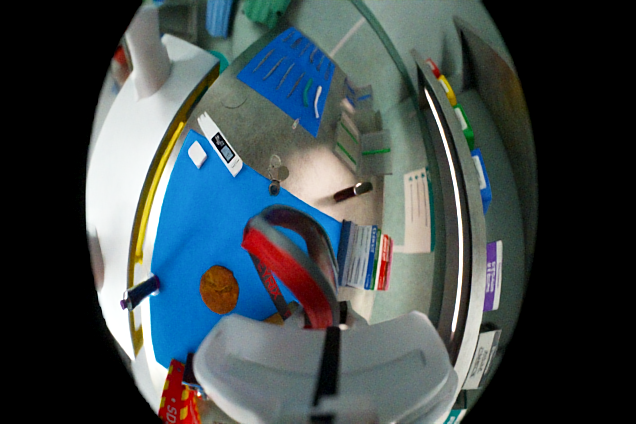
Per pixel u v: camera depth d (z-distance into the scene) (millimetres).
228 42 555
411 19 259
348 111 556
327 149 434
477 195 114
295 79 393
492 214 134
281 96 353
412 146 538
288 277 102
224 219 236
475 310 60
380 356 57
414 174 495
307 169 376
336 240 404
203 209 211
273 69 338
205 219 211
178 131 588
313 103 426
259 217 104
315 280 100
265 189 298
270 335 81
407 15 256
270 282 168
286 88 365
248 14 379
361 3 314
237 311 217
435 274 296
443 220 326
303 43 456
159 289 113
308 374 54
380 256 386
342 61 616
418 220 426
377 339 71
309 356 66
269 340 76
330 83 509
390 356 54
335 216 415
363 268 338
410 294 357
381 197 555
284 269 102
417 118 534
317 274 101
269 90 331
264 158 306
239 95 279
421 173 462
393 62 497
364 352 64
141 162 134
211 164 229
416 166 497
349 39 497
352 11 367
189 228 186
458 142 168
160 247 135
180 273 158
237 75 274
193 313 156
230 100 263
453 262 251
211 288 187
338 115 503
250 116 294
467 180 141
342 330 87
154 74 106
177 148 179
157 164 194
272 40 361
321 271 104
